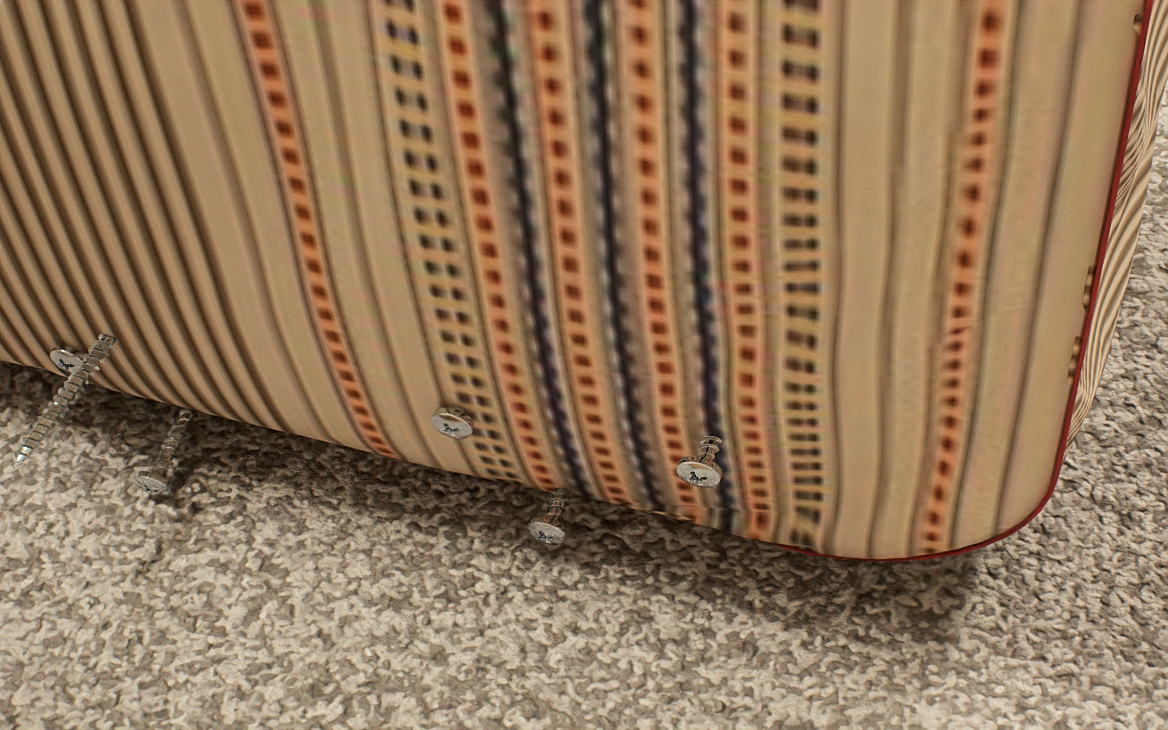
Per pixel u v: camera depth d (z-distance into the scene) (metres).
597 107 0.389
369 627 0.508
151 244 0.464
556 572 0.517
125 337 0.504
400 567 0.519
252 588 0.516
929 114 0.366
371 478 0.538
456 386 0.478
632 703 0.492
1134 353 0.559
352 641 0.505
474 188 0.415
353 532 0.527
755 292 0.422
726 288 0.421
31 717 0.492
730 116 0.378
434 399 0.487
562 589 0.514
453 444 0.507
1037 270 0.401
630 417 0.472
